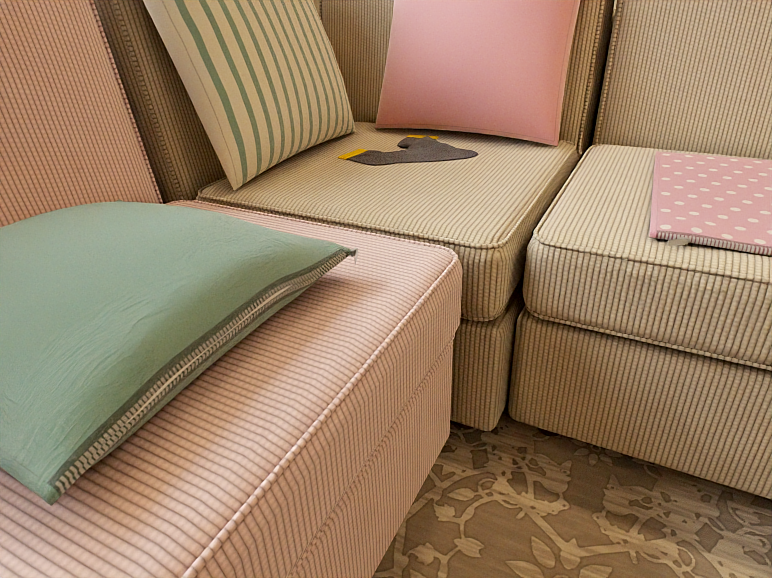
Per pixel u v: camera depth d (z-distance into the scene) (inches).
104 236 22.75
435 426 35.15
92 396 17.03
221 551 16.12
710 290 29.26
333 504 21.90
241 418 19.98
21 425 16.30
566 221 34.37
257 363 22.71
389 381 24.63
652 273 30.38
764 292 28.21
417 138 51.54
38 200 33.69
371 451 24.42
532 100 46.65
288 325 25.12
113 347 18.25
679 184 38.16
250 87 39.79
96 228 23.43
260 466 18.28
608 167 43.15
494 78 46.89
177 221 24.47
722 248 30.46
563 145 49.29
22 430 16.20
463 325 36.35
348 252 27.77
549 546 34.07
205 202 40.04
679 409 33.89
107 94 37.04
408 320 25.92
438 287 28.95
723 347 30.36
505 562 33.24
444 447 41.38
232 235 24.67
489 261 32.62
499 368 37.03
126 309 19.52
